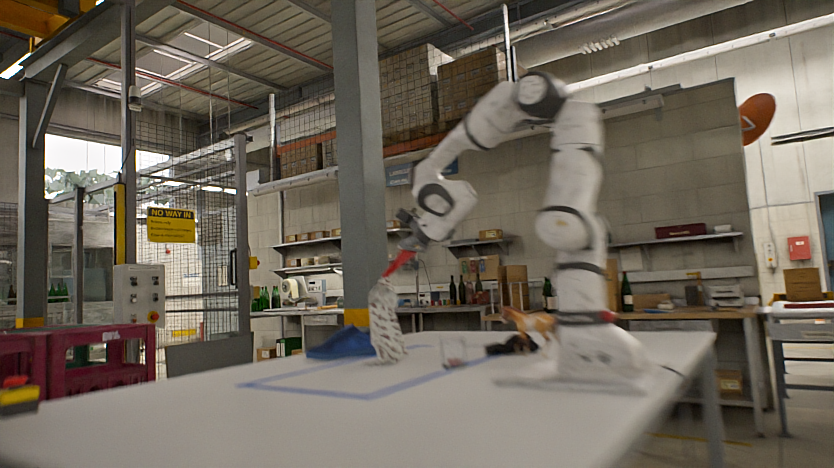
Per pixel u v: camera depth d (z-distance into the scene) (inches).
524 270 192.43
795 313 130.78
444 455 28.39
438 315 226.52
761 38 288.36
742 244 163.65
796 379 196.98
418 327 232.21
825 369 212.28
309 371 61.04
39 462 31.93
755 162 327.16
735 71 335.68
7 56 348.06
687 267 172.15
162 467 29.10
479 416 36.20
